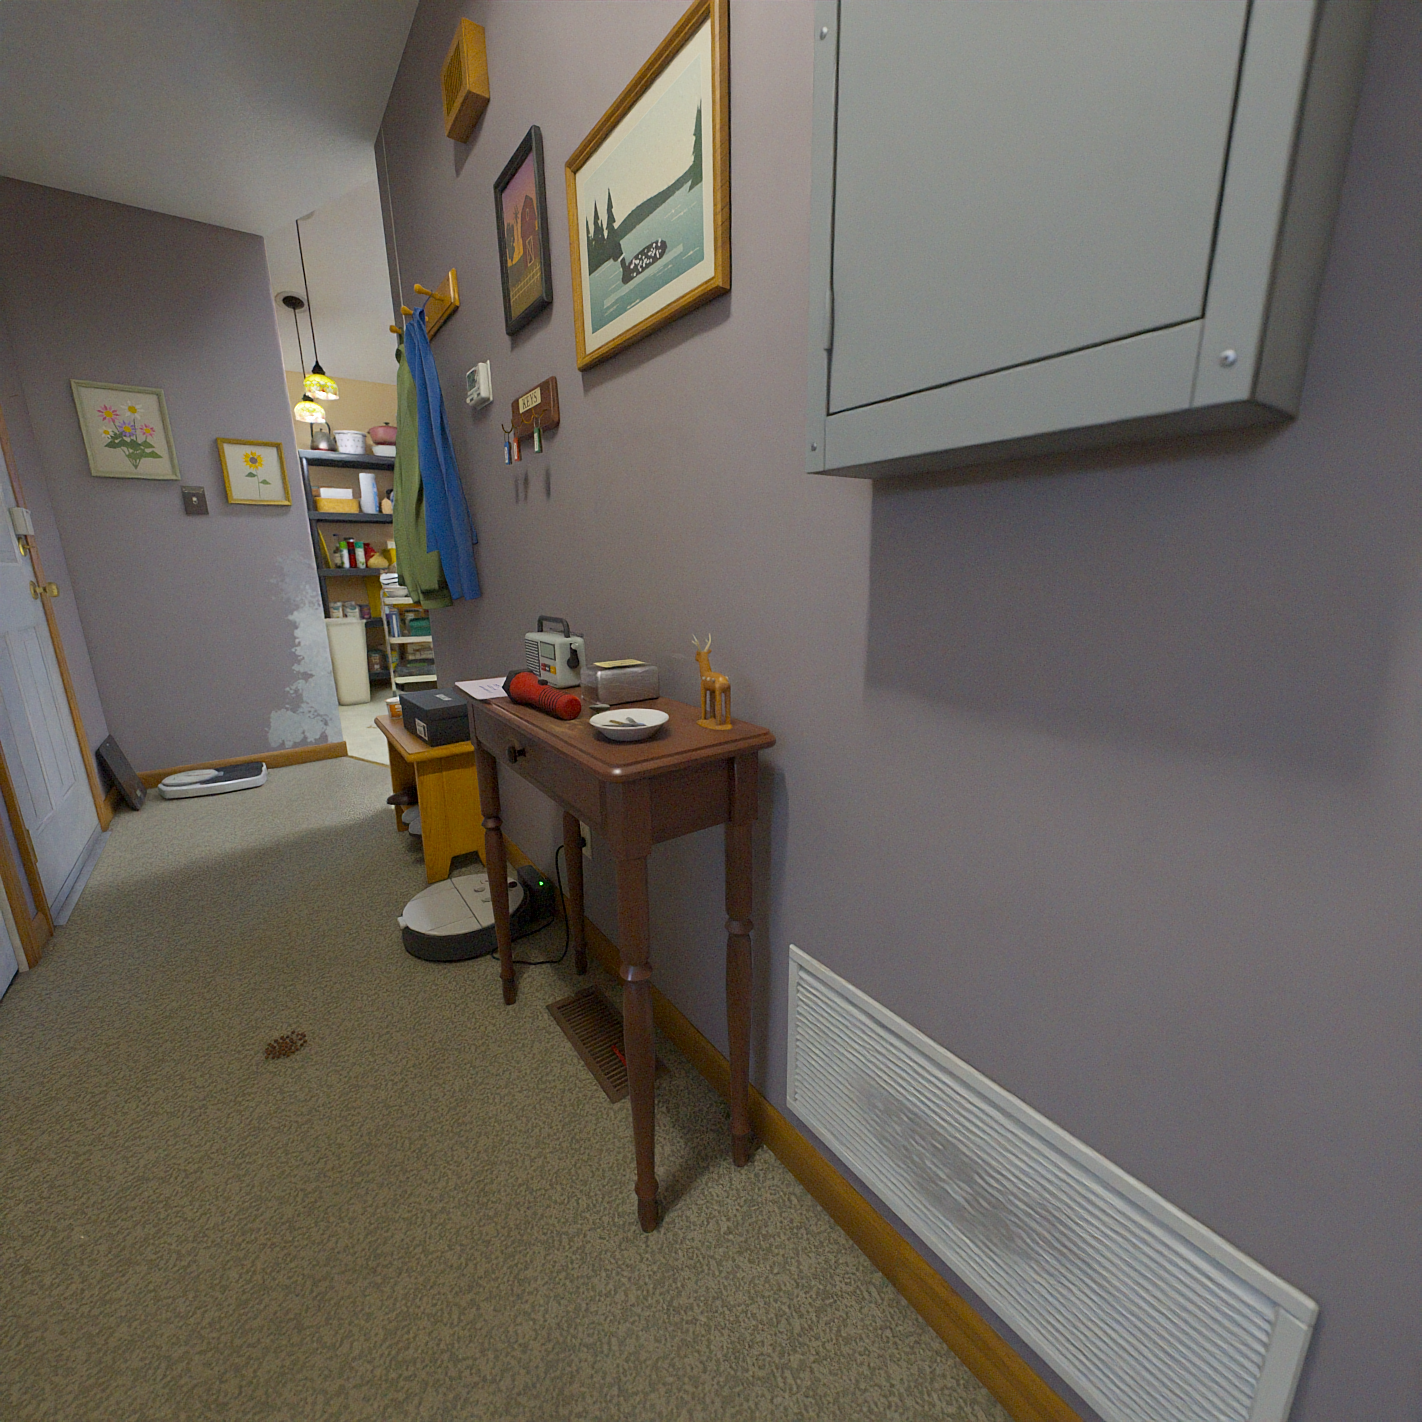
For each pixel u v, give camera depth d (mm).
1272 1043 493
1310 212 374
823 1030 926
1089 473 538
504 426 1616
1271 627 457
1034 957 646
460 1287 888
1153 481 502
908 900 769
